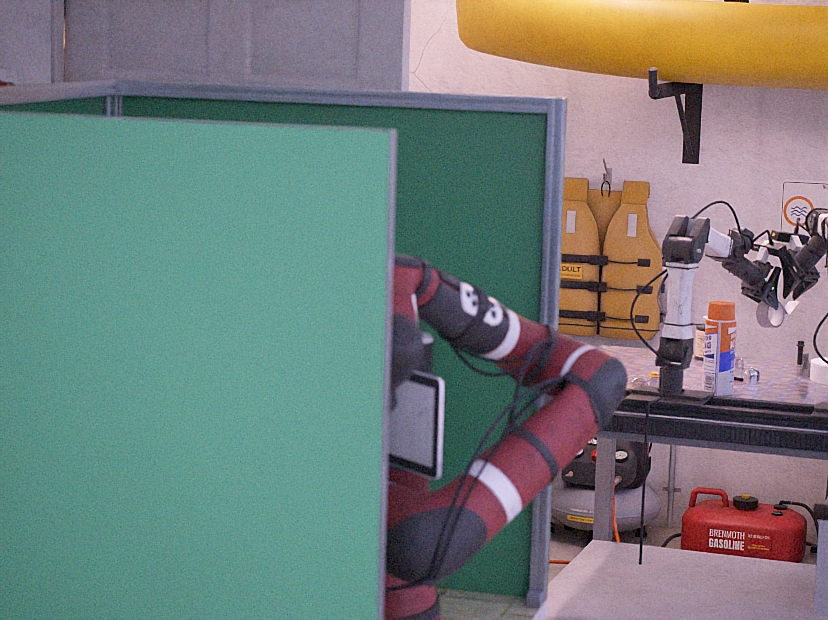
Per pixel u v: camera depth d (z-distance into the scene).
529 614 3.815
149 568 2.803
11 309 2.805
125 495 2.798
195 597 2.791
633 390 5.161
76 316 2.780
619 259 7.049
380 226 2.643
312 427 2.708
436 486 3.941
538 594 3.854
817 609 5.421
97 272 2.762
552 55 6.537
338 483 2.709
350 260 2.661
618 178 7.117
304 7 4.613
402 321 2.959
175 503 2.779
